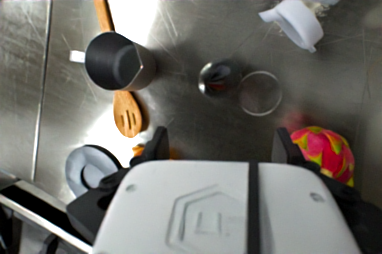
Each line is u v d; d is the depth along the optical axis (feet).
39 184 1.968
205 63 1.313
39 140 1.851
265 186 0.352
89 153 1.670
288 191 0.342
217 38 1.263
